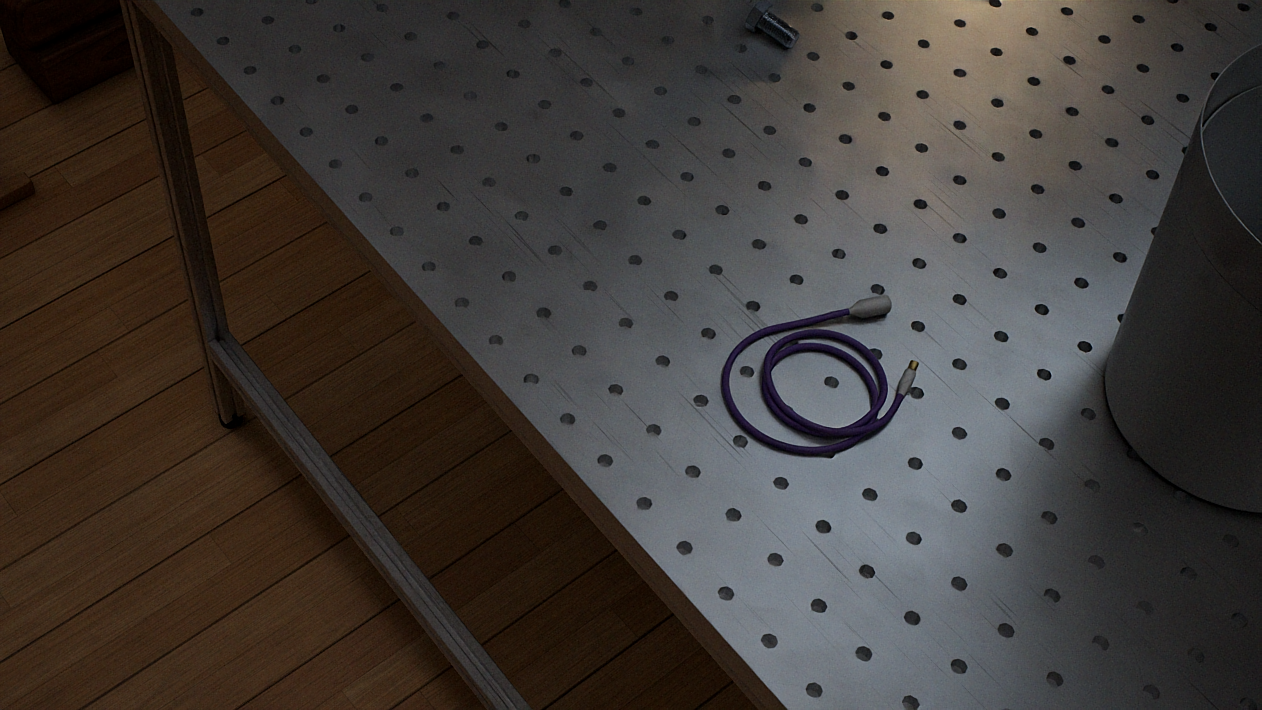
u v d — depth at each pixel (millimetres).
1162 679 1133
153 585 2136
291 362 2347
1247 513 1212
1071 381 1277
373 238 1343
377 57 1464
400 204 1365
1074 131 1432
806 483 1217
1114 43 1498
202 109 2629
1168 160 1415
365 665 2079
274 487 2226
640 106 1437
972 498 1213
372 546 1926
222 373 2163
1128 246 1358
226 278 2432
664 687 2071
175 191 1841
